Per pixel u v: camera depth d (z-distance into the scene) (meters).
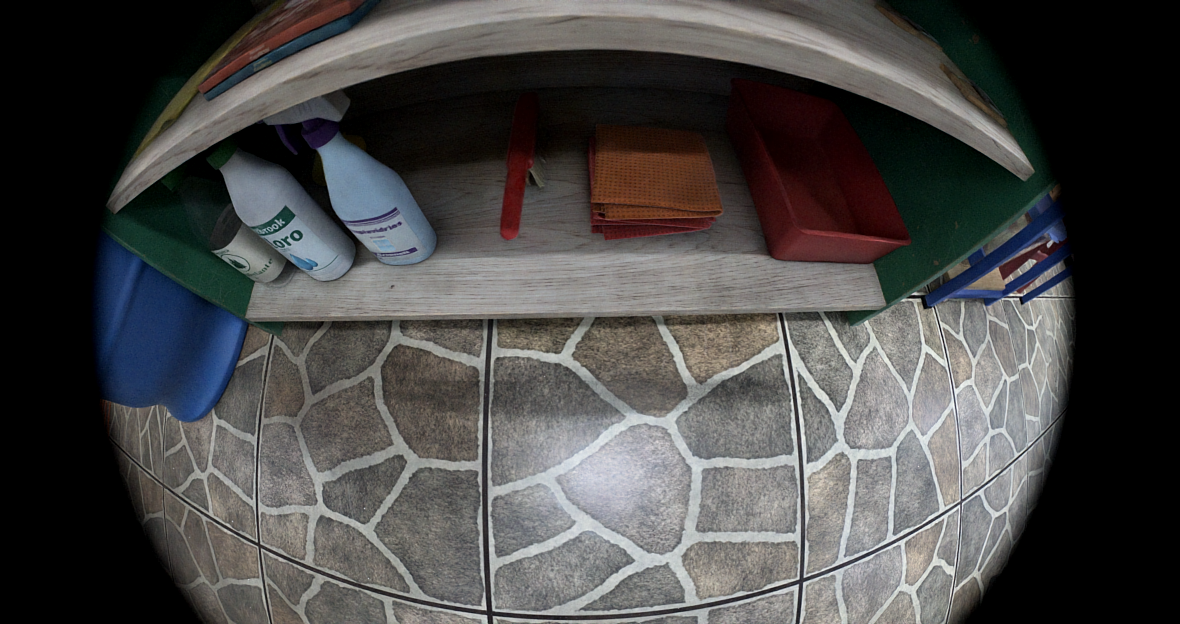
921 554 0.331
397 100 0.548
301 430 0.433
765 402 0.456
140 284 0.234
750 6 0.138
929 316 0.501
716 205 0.388
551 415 0.454
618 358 0.482
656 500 0.411
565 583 0.369
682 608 0.351
